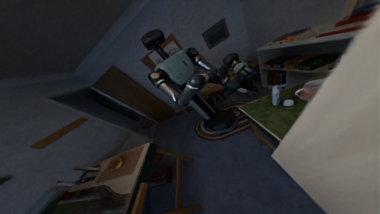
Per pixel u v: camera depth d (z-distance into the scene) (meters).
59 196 0.902
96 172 0.958
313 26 0.881
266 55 1.283
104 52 1.613
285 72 1.193
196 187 1.035
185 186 1.104
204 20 1.418
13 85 1.117
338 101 0.088
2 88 1.048
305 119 0.128
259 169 0.873
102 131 1.570
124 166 0.766
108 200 0.564
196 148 1.446
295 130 0.153
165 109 2.579
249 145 1.078
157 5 1.270
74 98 3.058
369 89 0.069
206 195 0.934
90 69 1.795
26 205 0.778
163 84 0.658
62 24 0.927
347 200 0.129
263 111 0.475
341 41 0.791
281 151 0.224
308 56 0.979
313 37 0.737
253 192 0.783
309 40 0.734
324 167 0.137
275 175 0.791
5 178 0.772
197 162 1.258
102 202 0.579
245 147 1.084
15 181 0.803
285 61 1.155
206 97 2.540
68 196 0.789
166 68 0.678
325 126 0.109
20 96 1.114
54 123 1.194
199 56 0.788
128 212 0.472
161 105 2.457
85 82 1.881
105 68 1.803
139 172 0.630
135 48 1.607
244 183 0.854
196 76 0.358
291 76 1.136
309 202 0.617
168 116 2.819
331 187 0.143
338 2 0.693
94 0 0.912
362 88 0.072
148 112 2.633
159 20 1.378
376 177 0.090
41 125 1.102
